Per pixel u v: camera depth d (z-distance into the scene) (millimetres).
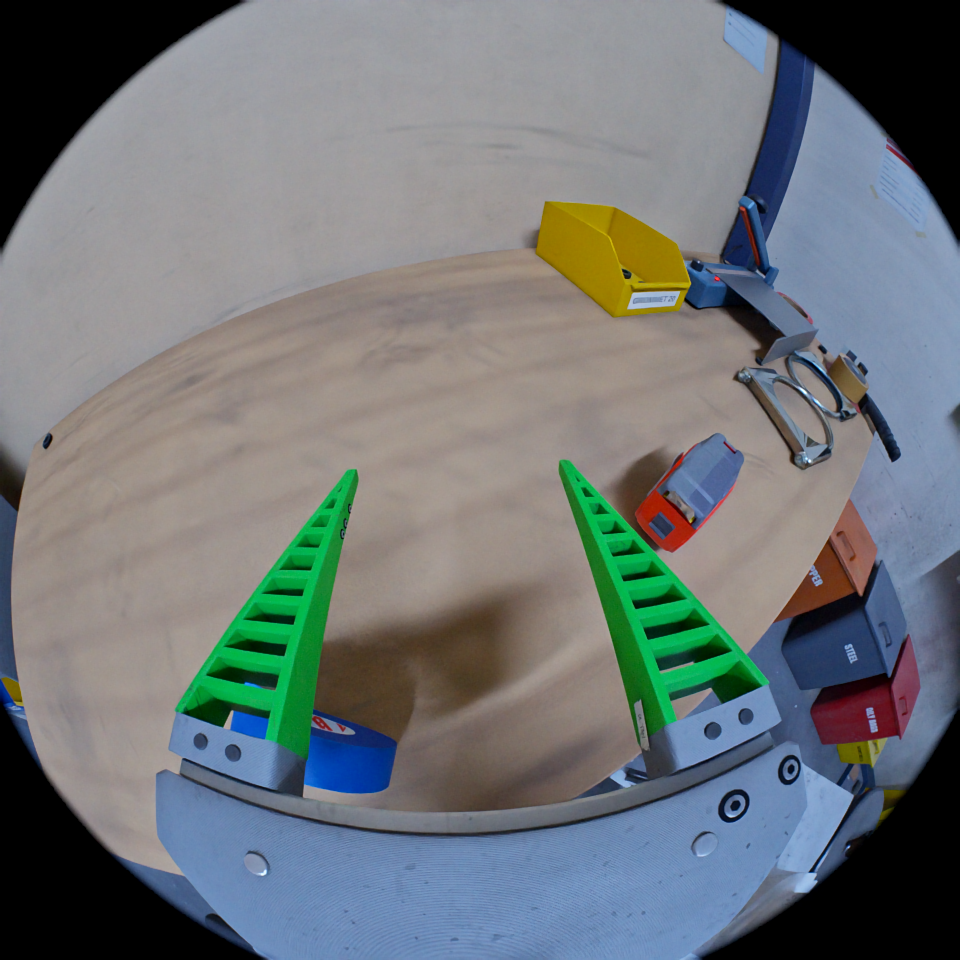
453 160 399
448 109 322
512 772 182
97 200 147
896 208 255
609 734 197
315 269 451
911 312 411
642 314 471
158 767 130
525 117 366
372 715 196
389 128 319
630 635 86
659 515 228
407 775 175
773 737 832
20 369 184
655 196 576
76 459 262
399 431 317
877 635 568
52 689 112
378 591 242
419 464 301
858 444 399
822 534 294
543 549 270
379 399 336
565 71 296
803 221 652
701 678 74
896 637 548
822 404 435
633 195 560
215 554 239
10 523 194
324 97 239
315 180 339
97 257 210
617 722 202
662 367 405
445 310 424
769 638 1069
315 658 90
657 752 62
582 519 129
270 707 69
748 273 549
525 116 364
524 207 516
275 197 329
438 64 250
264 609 94
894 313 484
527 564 262
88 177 105
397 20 162
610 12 170
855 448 391
